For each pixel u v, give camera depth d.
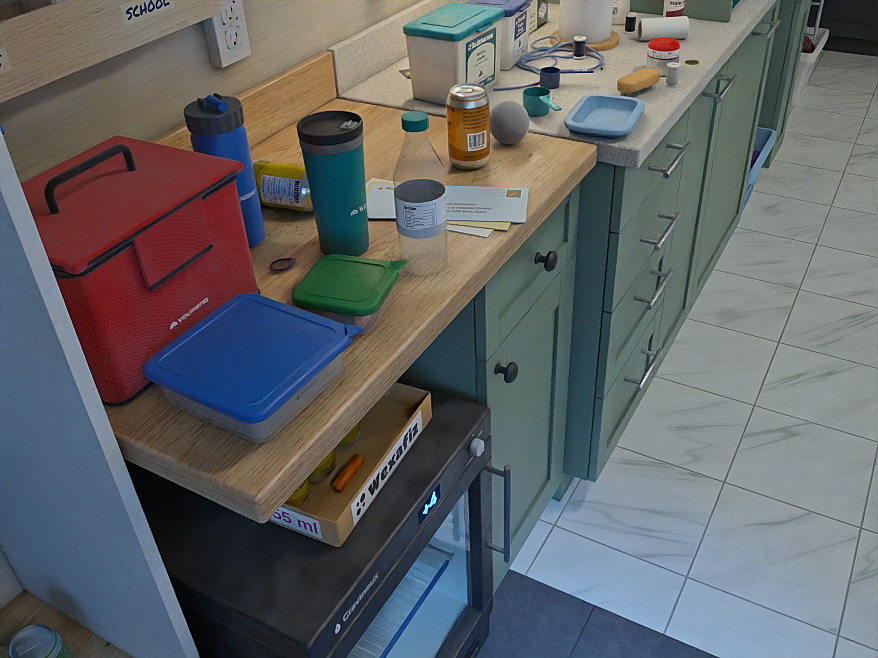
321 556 1.062
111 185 0.909
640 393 2.025
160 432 0.853
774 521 1.858
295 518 1.075
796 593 1.704
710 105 1.898
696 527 1.856
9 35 0.929
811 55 3.566
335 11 1.555
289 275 1.086
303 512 1.059
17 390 0.843
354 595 1.026
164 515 1.129
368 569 1.045
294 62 1.492
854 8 4.133
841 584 1.715
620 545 1.827
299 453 0.820
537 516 1.751
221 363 0.854
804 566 1.757
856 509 1.874
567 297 1.527
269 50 1.427
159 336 0.906
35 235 0.685
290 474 0.810
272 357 0.859
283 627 0.980
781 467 1.989
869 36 4.159
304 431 0.844
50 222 0.845
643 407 2.185
